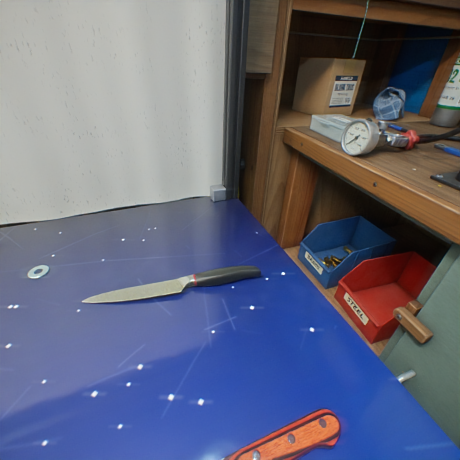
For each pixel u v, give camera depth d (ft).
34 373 0.822
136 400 0.771
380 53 3.472
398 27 3.195
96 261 1.265
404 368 1.526
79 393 0.780
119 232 1.473
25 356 0.865
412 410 0.781
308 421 0.713
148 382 0.814
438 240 3.202
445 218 1.146
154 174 1.661
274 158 2.434
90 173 1.520
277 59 1.967
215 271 1.163
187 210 1.712
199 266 1.267
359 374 0.864
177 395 0.787
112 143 1.491
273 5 1.717
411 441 0.716
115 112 1.414
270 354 0.908
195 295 1.115
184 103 1.525
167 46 1.340
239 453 0.650
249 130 2.437
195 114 1.577
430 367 1.370
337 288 2.324
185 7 1.291
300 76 2.826
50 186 1.457
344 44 3.342
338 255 2.886
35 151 1.343
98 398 0.771
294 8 1.823
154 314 1.025
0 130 1.245
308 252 2.576
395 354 1.573
